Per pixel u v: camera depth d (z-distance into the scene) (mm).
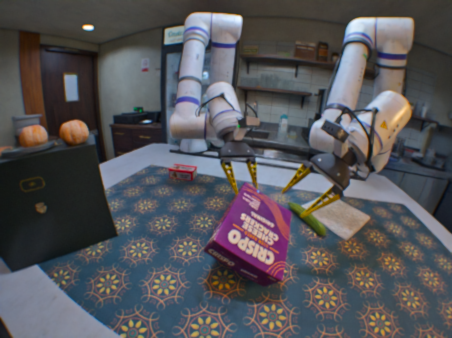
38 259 274
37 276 247
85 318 212
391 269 350
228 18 690
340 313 267
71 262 315
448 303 209
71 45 1731
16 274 225
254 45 1729
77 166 317
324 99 1505
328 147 498
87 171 337
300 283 348
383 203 689
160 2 1281
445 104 1296
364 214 603
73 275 286
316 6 1207
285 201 699
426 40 1071
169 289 317
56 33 1408
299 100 1821
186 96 628
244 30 1697
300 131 1931
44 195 272
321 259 414
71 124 297
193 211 599
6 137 1197
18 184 226
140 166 939
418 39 1124
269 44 1686
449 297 221
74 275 287
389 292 288
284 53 1559
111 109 2531
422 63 1257
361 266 377
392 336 195
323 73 1650
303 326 252
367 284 322
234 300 309
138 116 1927
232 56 840
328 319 259
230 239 310
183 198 672
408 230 493
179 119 613
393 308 249
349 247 449
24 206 241
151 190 705
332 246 458
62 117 1941
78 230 347
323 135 497
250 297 317
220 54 807
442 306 210
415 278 304
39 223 272
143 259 381
